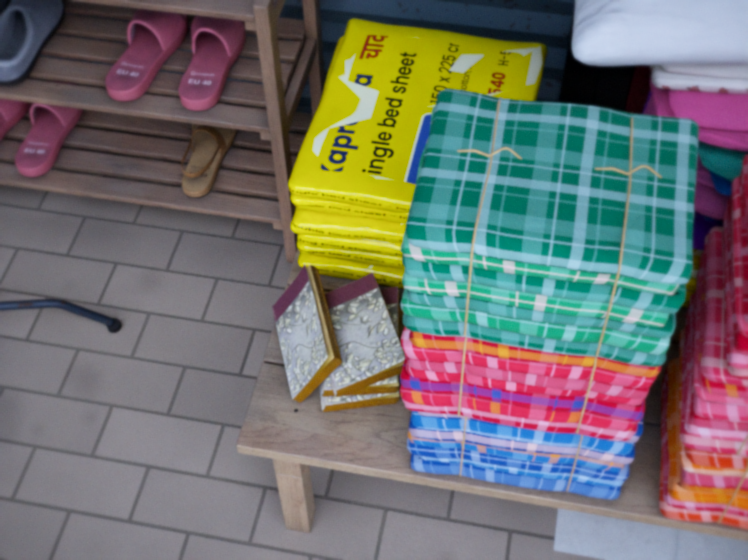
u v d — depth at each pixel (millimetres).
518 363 1213
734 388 1190
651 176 1112
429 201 1098
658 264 1046
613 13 1175
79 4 1973
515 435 1359
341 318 1562
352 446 1505
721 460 1300
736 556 1668
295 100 1833
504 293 1123
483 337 1182
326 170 1542
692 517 1412
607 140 1143
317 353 1501
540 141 1143
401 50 1692
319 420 1531
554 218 1078
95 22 1940
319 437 1515
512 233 1069
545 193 1098
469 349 1206
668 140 1144
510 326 1158
